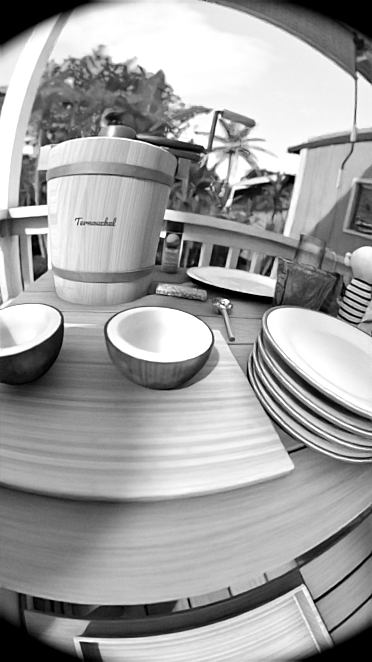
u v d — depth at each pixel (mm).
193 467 147
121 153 254
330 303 732
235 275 751
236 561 94
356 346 277
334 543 269
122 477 129
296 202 3031
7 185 476
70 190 272
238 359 319
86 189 273
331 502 133
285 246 897
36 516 93
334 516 120
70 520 101
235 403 215
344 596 137
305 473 163
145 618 138
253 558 96
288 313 304
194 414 195
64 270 353
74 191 273
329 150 2108
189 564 91
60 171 254
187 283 608
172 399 207
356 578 167
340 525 111
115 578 73
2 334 182
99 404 183
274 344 204
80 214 295
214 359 278
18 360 138
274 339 215
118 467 135
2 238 567
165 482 132
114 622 117
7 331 188
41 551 72
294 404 191
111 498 117
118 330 193
